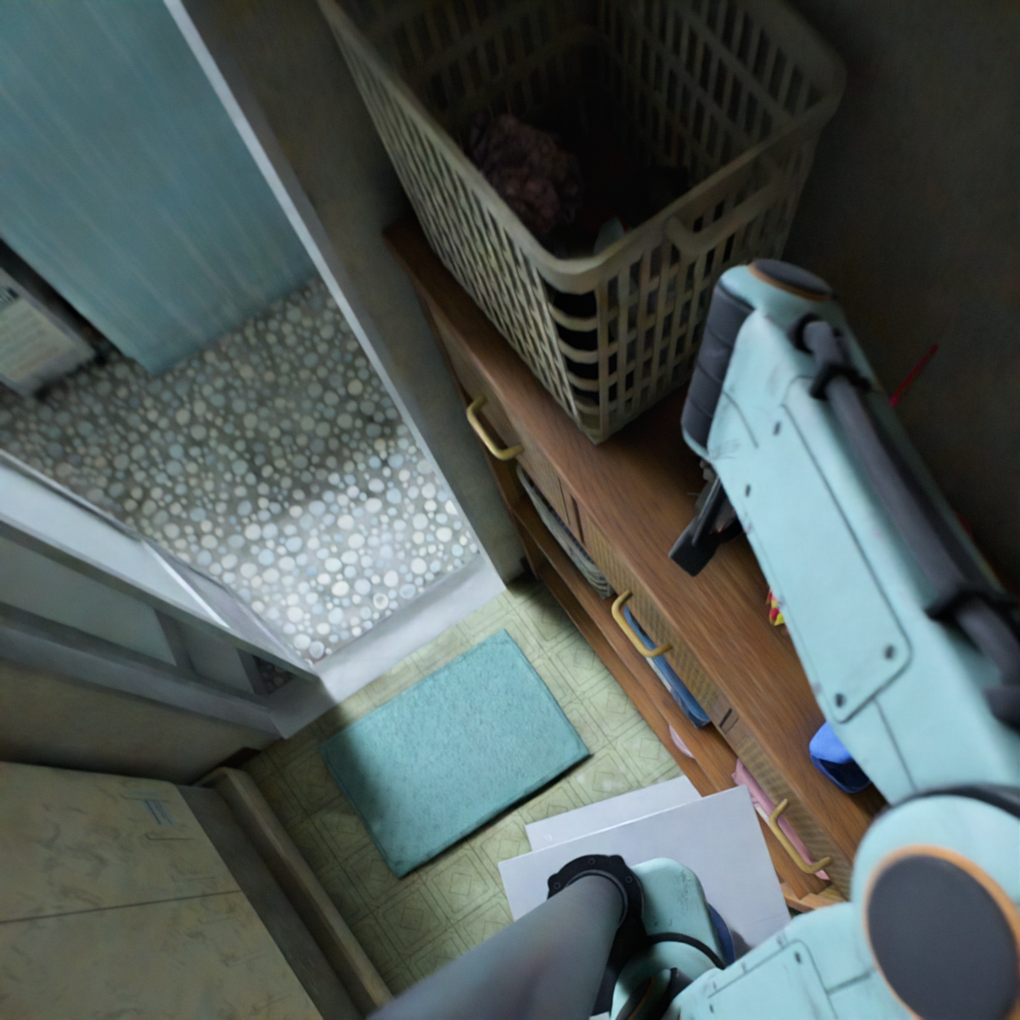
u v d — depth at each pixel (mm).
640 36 515
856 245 505
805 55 418
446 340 698
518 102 603
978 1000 100
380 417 1458
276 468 1447
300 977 1140
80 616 931
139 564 1005
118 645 970
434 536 1427
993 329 451
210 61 468
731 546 579
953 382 506
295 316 1489
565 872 471
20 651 806
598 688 1383
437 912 1328
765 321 169
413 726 1360
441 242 567
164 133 1134
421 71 504
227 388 1471
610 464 589
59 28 967
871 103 427
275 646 1284
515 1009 118
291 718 1372
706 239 395
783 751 557
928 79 389
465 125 592
